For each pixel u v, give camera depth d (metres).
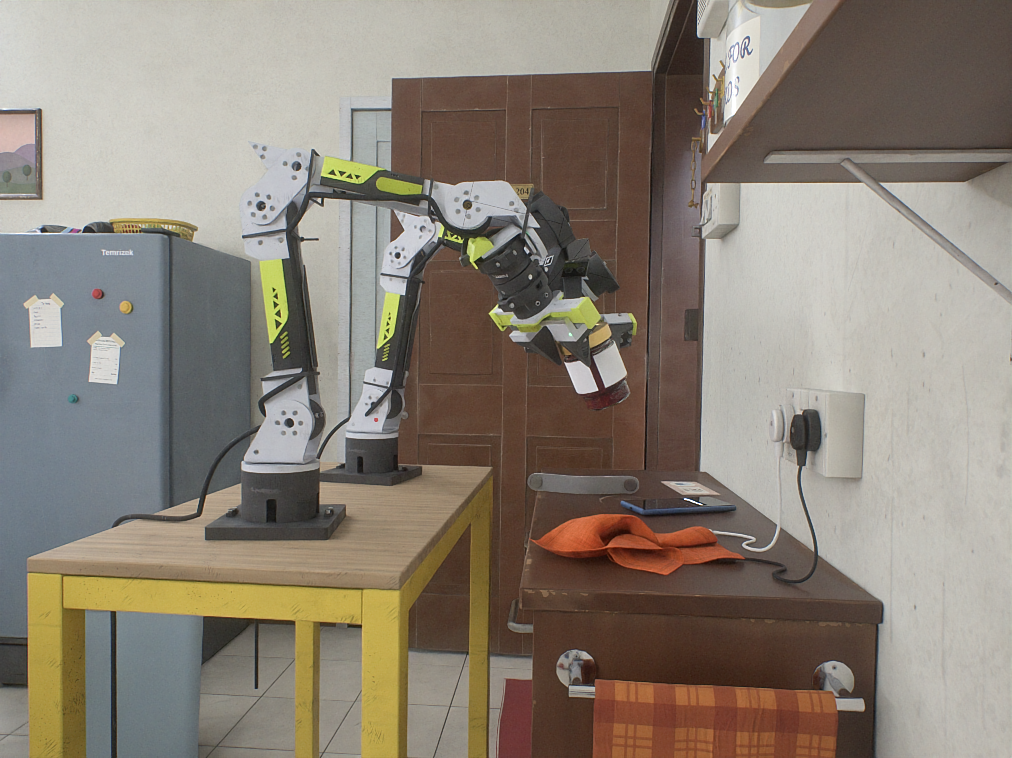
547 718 0.723
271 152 0.877
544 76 2.546
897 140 0.460
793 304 0.974
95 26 2.908
